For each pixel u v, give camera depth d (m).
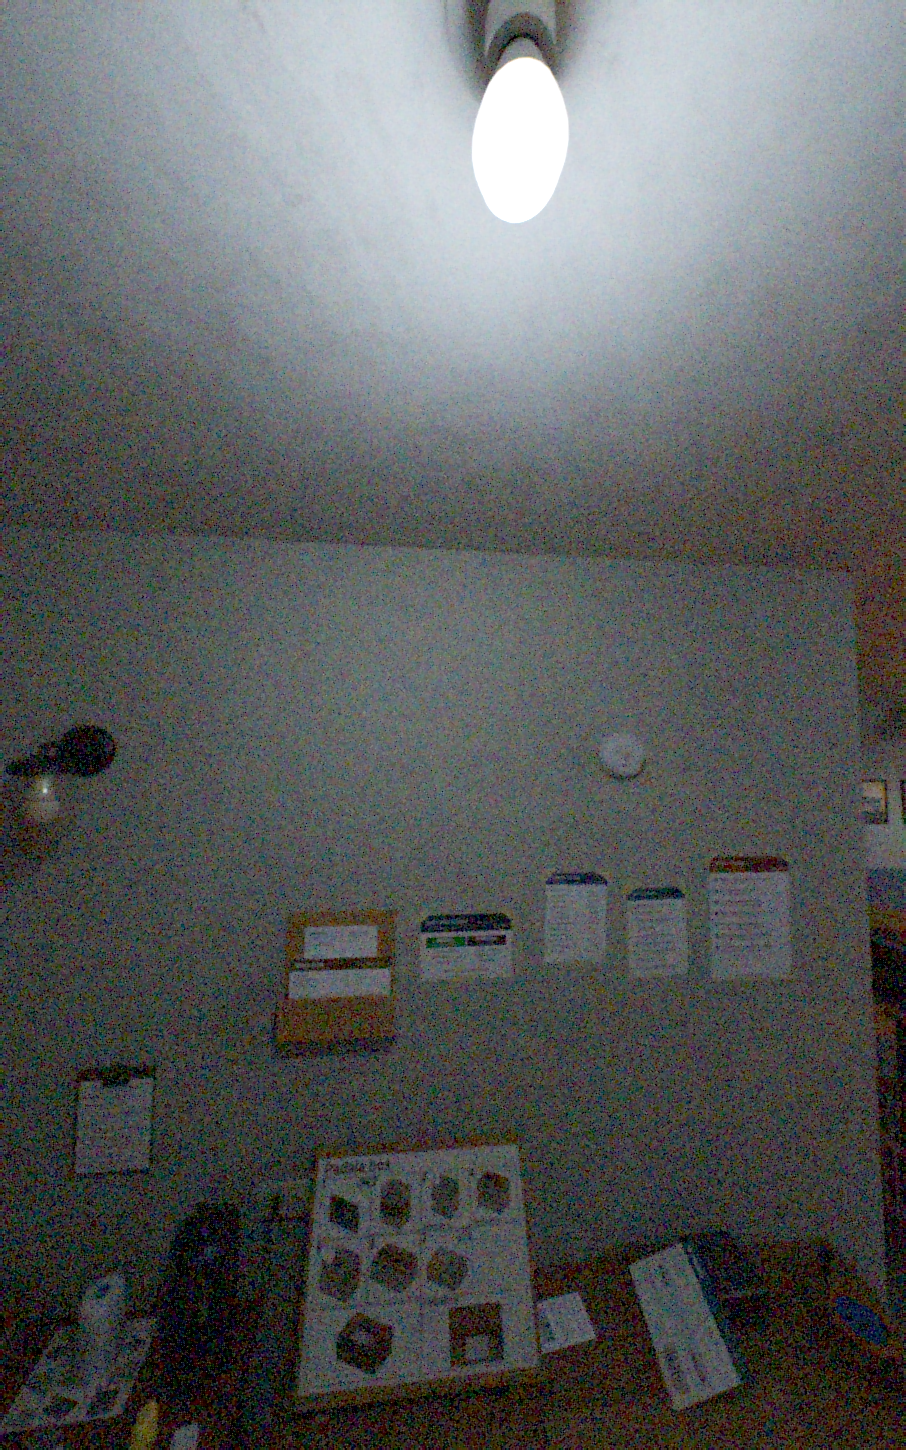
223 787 1.006
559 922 1.059
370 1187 0.922
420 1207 0.912
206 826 0.997
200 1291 0.842
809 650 1.168
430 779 1.052
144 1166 0.932
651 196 0.396
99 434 0.702
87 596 1.003
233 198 0.400
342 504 0.894
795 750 1.146
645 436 0.694
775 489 0.829
